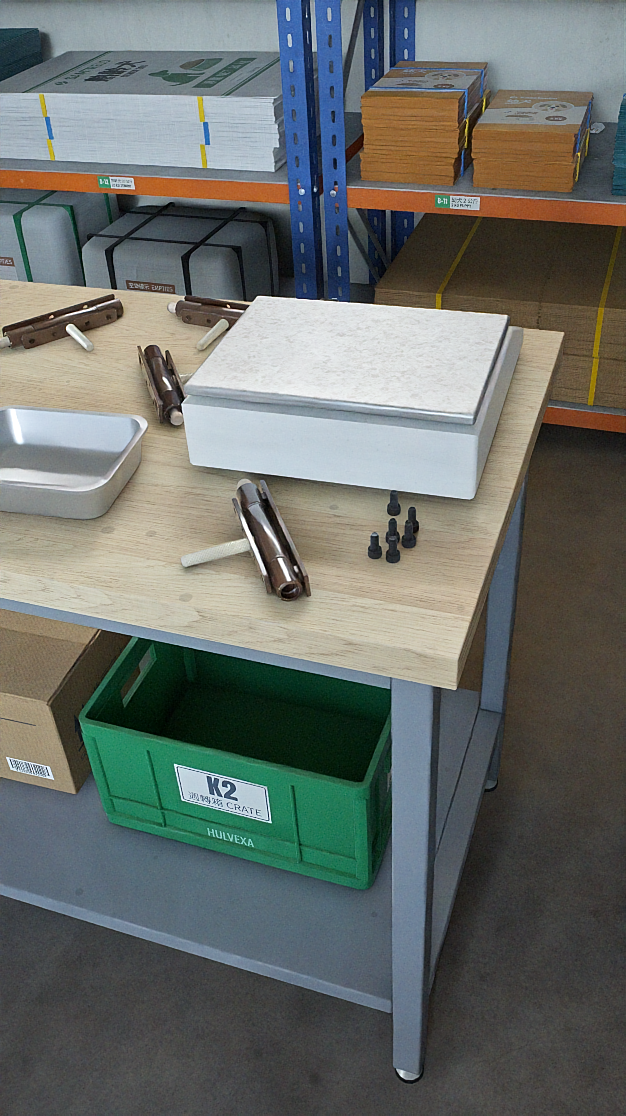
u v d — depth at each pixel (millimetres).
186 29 2782
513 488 968
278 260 3125
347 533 924
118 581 887
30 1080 1354
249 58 2595
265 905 1324
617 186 2106
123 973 1472
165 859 1390
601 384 2376
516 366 1161
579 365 2366
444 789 1459
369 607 841
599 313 2280
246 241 2708
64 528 955
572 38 2480
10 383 1198
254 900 1331
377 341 1008
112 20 2834
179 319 1313
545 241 2604
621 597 2070
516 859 1590
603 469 2444
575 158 2140
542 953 1461
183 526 947
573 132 2076
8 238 2766
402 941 1113
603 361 2339
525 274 2442
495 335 1004
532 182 2164
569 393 2418
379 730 1536
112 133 2445
